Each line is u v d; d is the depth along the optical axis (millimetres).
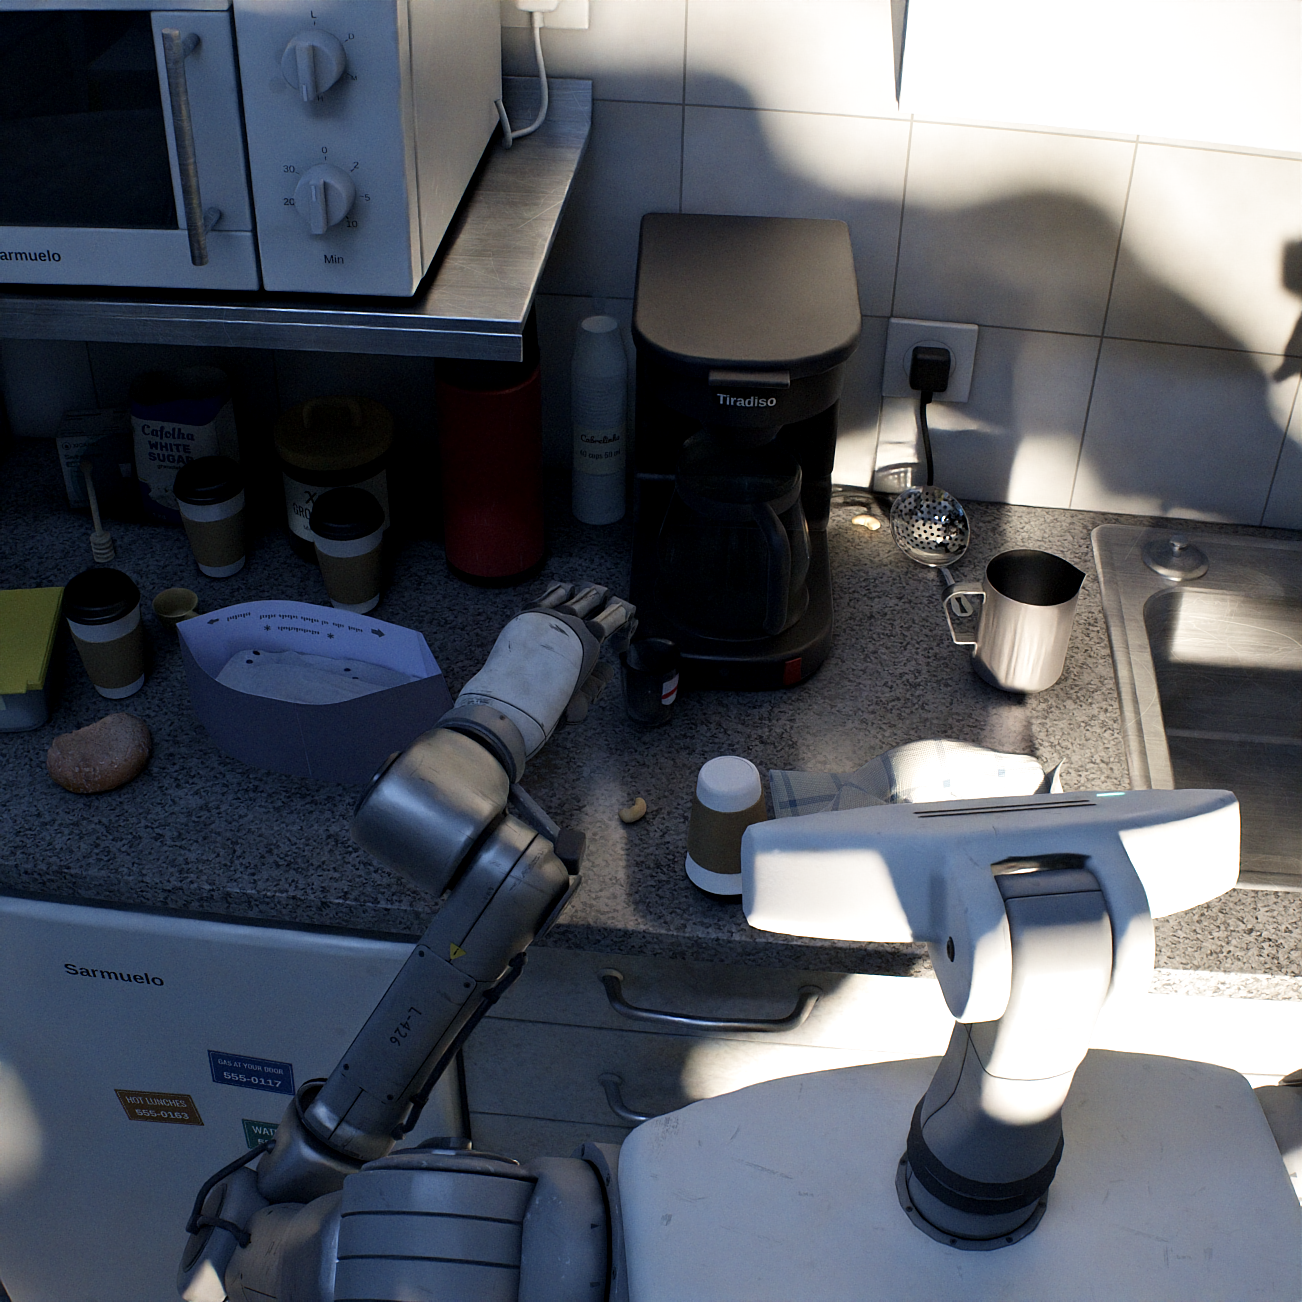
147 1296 1746
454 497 1523
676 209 1535
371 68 1079
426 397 1692
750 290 1355
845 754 1418
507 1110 1504
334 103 1097
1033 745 1432
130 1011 1403
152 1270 1705
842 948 1258
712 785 1233
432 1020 1074
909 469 1692
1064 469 1673
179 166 1090
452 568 1584
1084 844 638
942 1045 1386
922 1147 706
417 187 1168
